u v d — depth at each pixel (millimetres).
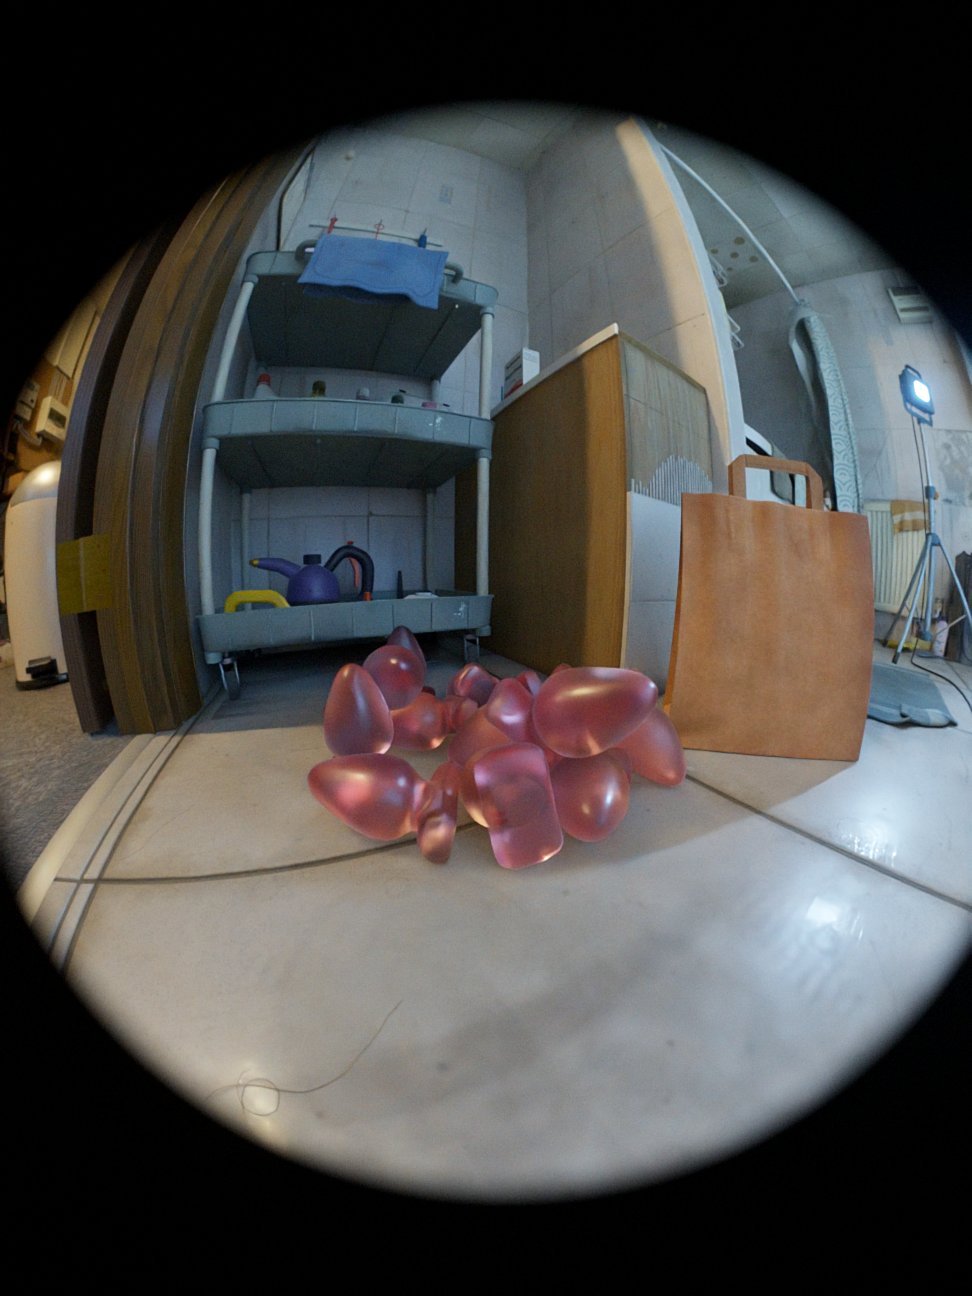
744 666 343
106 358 172
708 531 356
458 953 143
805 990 84
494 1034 98
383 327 560
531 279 870
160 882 135
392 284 376
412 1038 92
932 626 969
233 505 681
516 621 742
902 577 1073
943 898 80
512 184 692
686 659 368
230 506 667
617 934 152
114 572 263
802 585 319
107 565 261
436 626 623
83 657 260
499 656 814
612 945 145
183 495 355
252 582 750
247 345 524
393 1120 51
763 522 334
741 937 132
